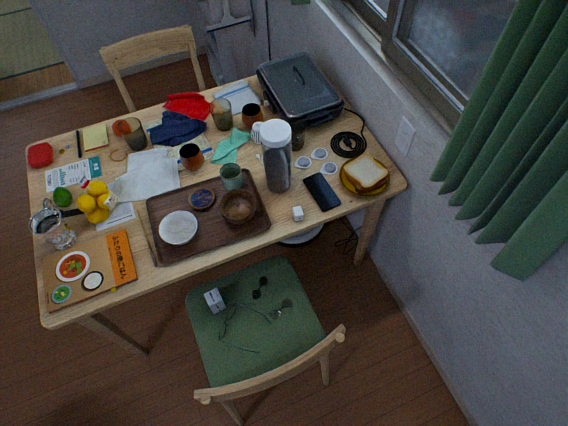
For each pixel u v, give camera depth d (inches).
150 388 64.68
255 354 50.32
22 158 92.12
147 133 57.79
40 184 53.27
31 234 81.00
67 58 97.26
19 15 124.15
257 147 55.78
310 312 53.26
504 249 34.45
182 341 68.62
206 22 94.35
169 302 72.46
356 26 53.84
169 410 62.86
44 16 87.99
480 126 31.98
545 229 29.82
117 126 55.67
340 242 78.15
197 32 105.69
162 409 62.96
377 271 74.65
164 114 59.37
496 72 28.94
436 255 52.59
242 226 48.70
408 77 47.91
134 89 103.95
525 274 35.30
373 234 70.82
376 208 56.81
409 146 48.87
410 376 64.62
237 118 58.94
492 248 41.25
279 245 78.15
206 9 87.92
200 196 50.98
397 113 49.15
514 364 44.84
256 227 48.57
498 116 31.47
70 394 64.49
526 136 28.73
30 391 64.88
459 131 35.01
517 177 31.09
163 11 97.73
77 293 44.10
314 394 63.56
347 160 53.08
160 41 68.06
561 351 37.11
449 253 49.41
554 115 24.69
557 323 36.32
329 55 61.49
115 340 56.64
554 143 25.55
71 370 66.50
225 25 78.77
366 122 57.87
